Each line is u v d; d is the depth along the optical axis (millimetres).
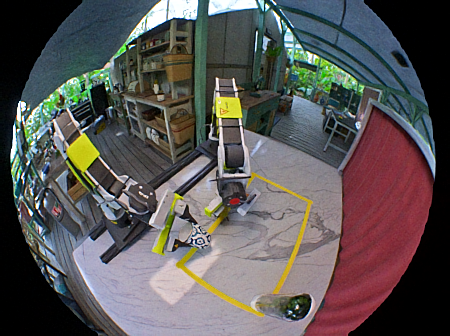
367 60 1278
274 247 439
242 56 1921
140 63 1418
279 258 404
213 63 1543
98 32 898
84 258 267
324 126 3212
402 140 163
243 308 267
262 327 196
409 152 117
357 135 585
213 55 1469
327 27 1316
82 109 2320
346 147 2747
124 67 1981
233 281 346
